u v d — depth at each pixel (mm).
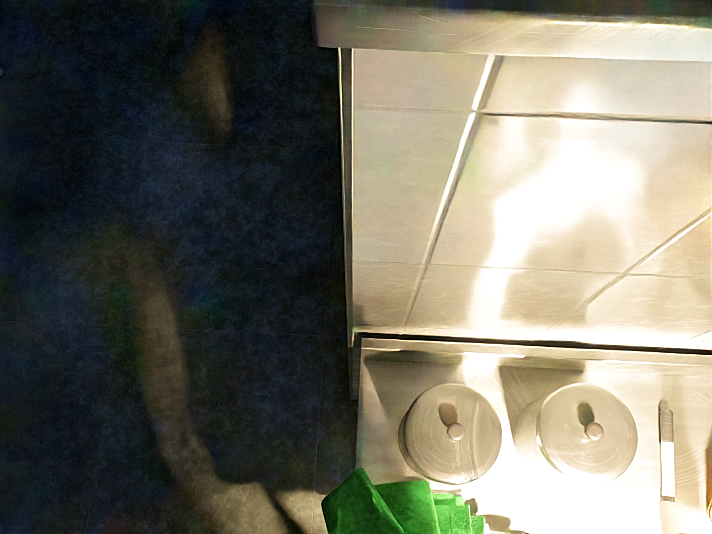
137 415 1913
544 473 985
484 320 907
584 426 911
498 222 564
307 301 2011
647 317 847
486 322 918
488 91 376
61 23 2287
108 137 2165
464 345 1004
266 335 1981
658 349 1033
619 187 488
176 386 1936
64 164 2137
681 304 781
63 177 2124
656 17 298
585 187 490
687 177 468
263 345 1972
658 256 626
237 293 2017
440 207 539
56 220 2082
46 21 2288
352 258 673
